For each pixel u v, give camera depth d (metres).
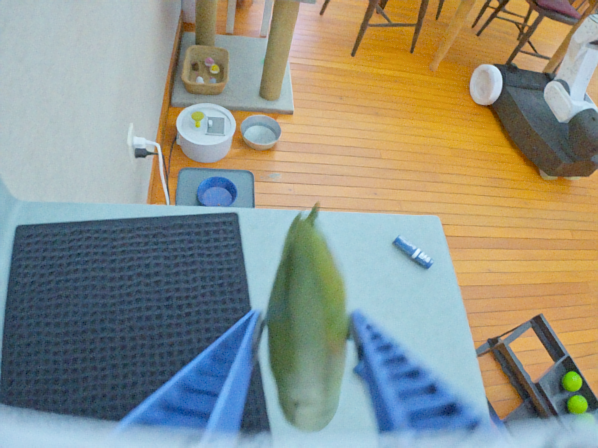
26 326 0.284
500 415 1.164
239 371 0.113
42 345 0.280
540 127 1.705
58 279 0.309
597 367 1.313
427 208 1.538
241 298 0.332
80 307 0.302
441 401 0.089
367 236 0.391
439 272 0.384
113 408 0.269
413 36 2.004
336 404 0.197
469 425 0.080
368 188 1.532
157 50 1.228
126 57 0.820
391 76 1.938
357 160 1.596
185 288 0.328
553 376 1.003
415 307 0.361
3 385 0.258
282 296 0.127
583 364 1.309
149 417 0.082
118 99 0.787
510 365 0.998
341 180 1.527
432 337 0.348
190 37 1.771
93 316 0.300
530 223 1.612
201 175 1.417
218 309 0.324
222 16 1.953
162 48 1.331
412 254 0.381
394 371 0.107
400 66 2.002
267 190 1.440
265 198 1.421
